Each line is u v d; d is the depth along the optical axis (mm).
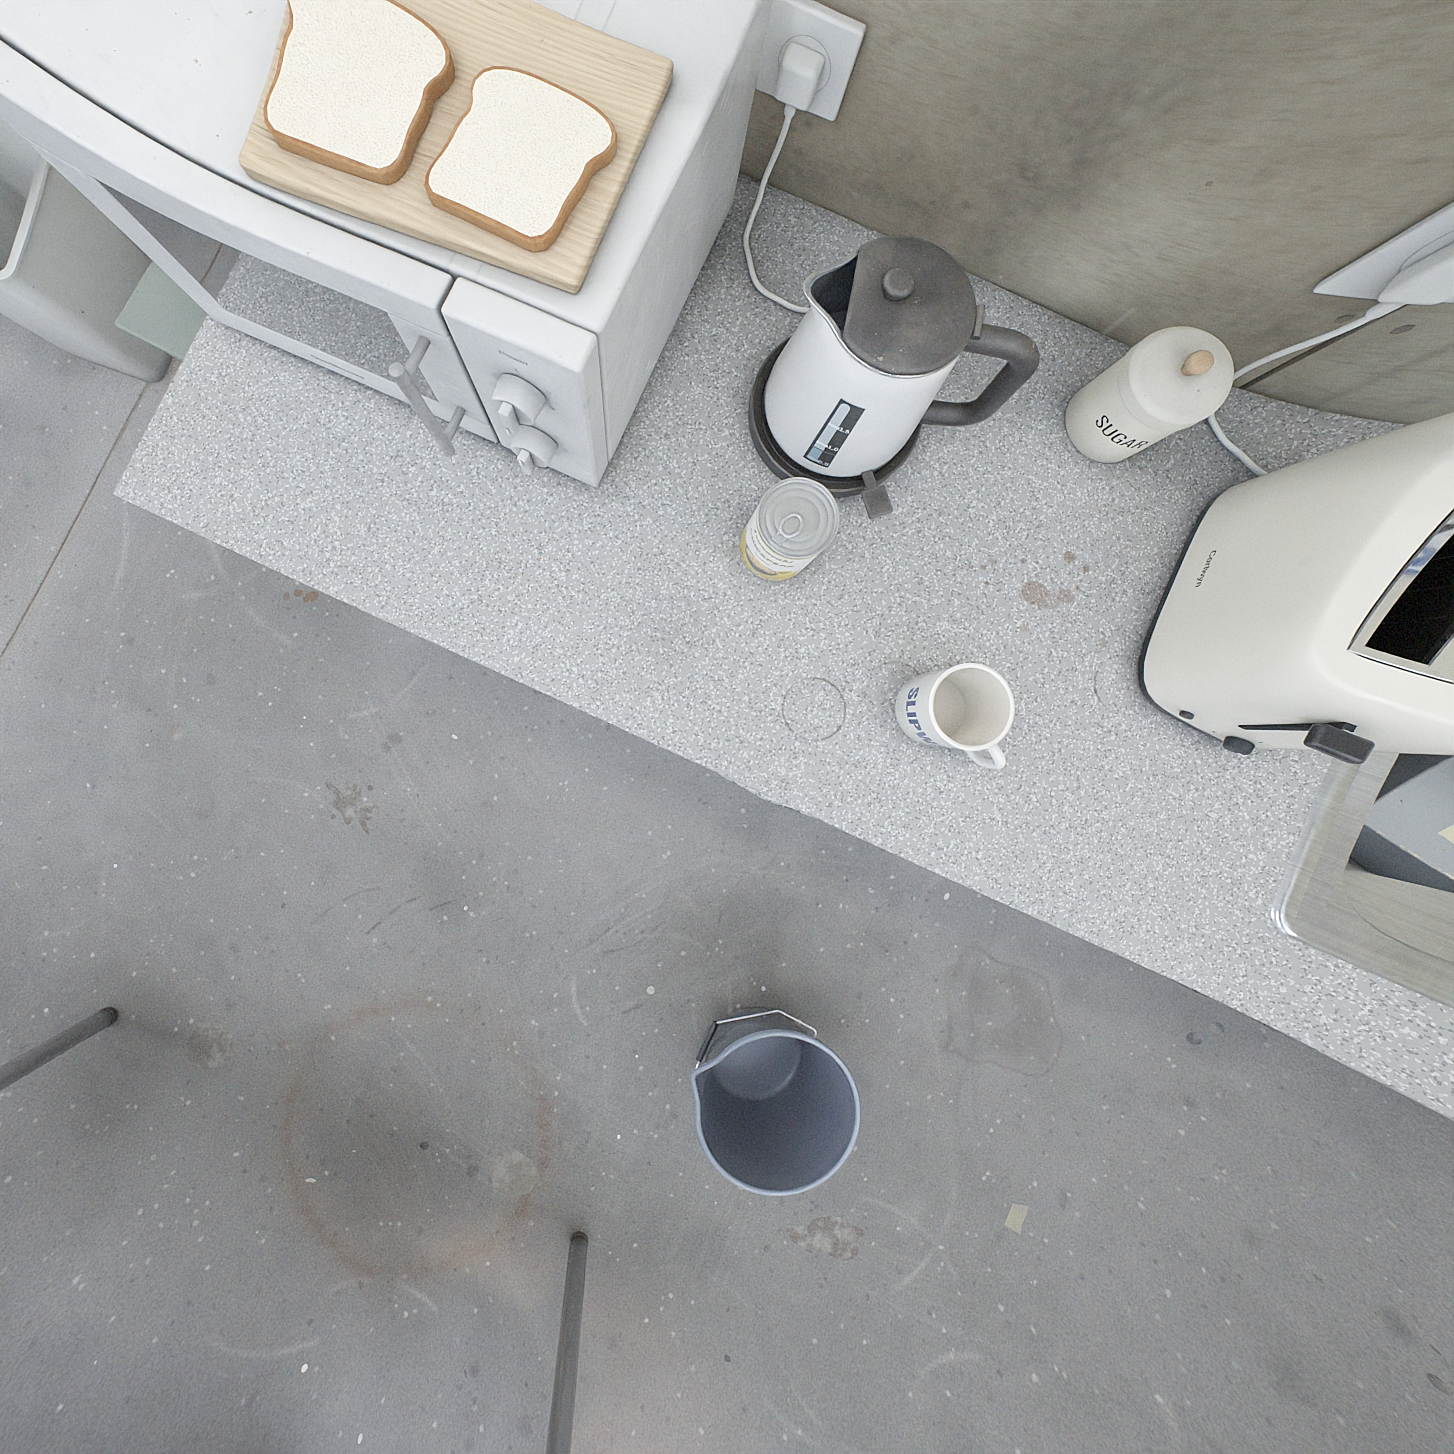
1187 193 642
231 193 525
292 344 745
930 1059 1615
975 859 755
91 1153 1589
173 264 664
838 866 1649
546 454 676
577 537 779
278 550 776
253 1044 1607
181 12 532
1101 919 751
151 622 1682
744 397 793
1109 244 702
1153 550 783
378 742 1664
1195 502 788
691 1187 1589
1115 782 762
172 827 1645
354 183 507
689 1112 1603
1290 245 661
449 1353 1561
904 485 786
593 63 516
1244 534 696
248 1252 1574
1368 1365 1589
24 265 1350
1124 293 745
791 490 676
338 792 1653
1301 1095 1618
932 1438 1561
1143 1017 1625
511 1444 1552
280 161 508
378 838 1646
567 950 1630
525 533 779
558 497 783
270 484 782
